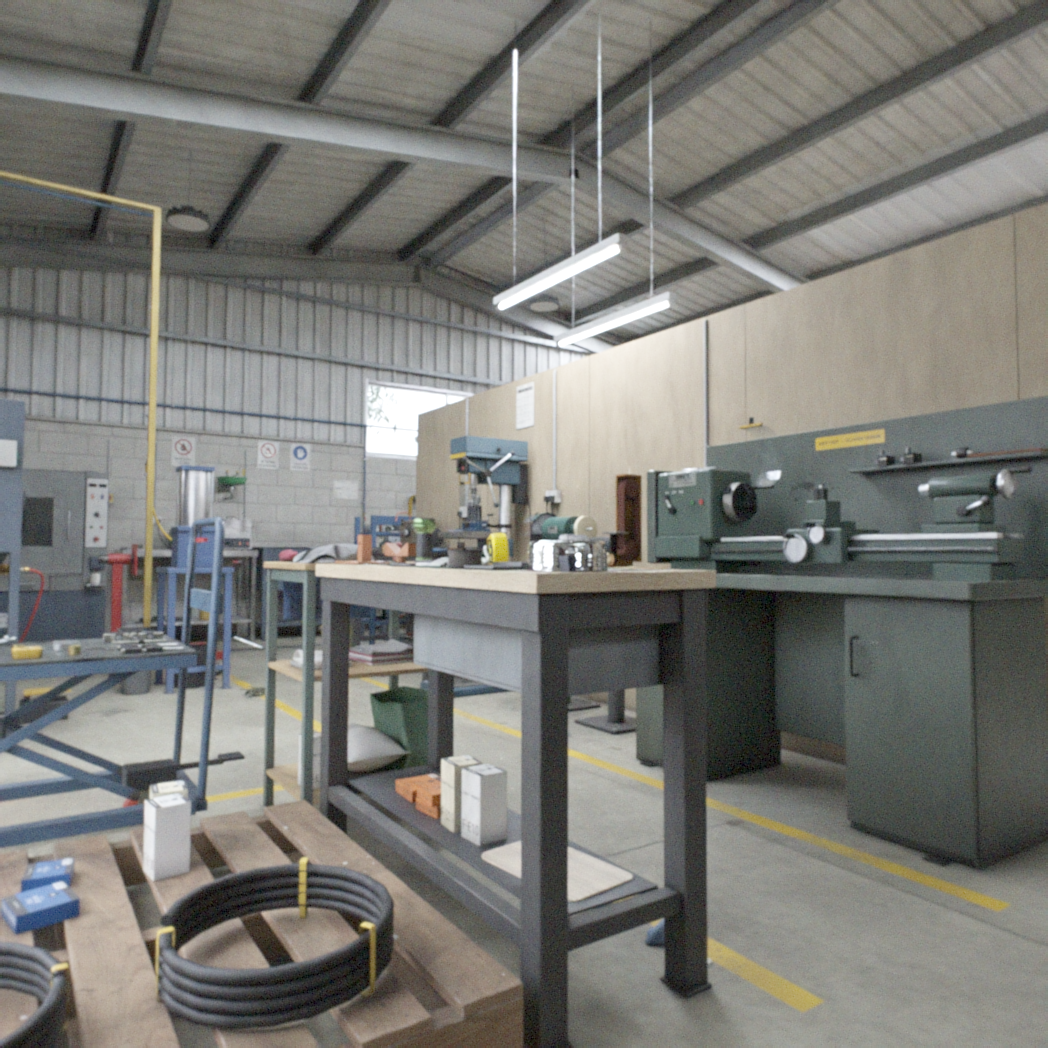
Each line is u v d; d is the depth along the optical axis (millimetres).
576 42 5305
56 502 6361
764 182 6994
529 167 6418
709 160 6819
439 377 9485
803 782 2986
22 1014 1223
